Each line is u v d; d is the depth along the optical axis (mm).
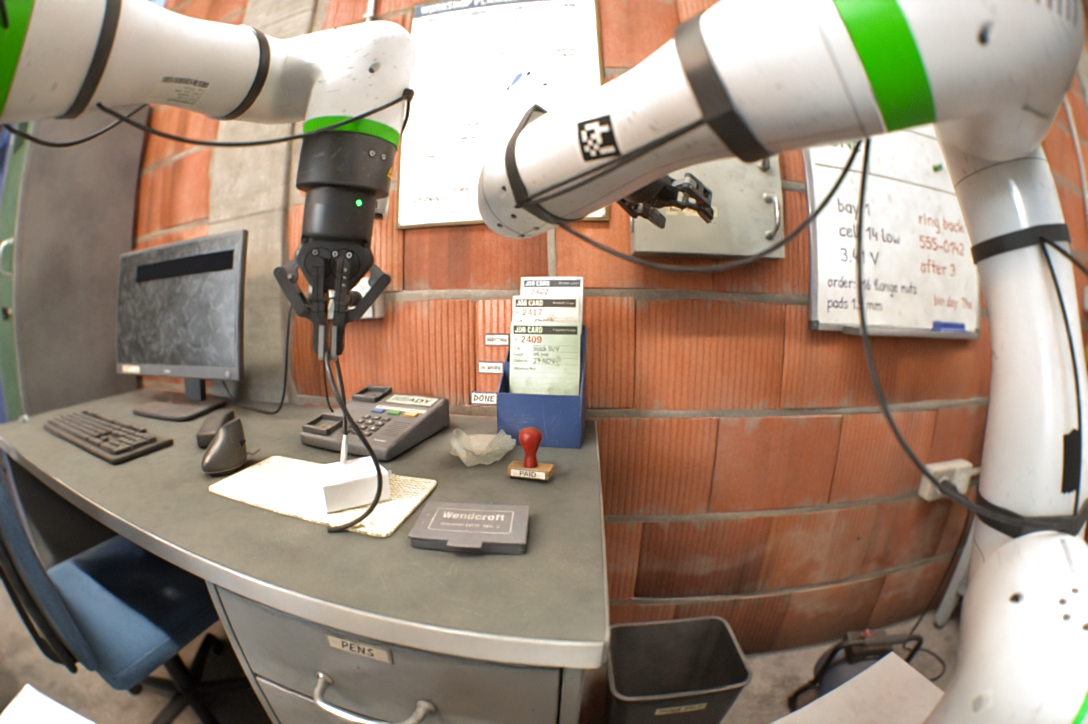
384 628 269
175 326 752
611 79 780
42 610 233
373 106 337
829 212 732
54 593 260
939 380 739
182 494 410
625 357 845
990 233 190
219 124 895
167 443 558
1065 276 135
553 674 288
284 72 326
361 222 377
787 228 765
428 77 819
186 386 844
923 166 670
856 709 239
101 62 142
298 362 950
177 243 748
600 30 765
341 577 311
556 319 741
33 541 490
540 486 524
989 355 701
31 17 68
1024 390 171
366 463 480
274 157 879
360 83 323
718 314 810
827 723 237
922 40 102
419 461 604
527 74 403
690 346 826
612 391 857
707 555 869
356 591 295
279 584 286
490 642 257
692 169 705
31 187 553
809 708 265
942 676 541
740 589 866
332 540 370
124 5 136
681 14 732
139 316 761
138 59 175
